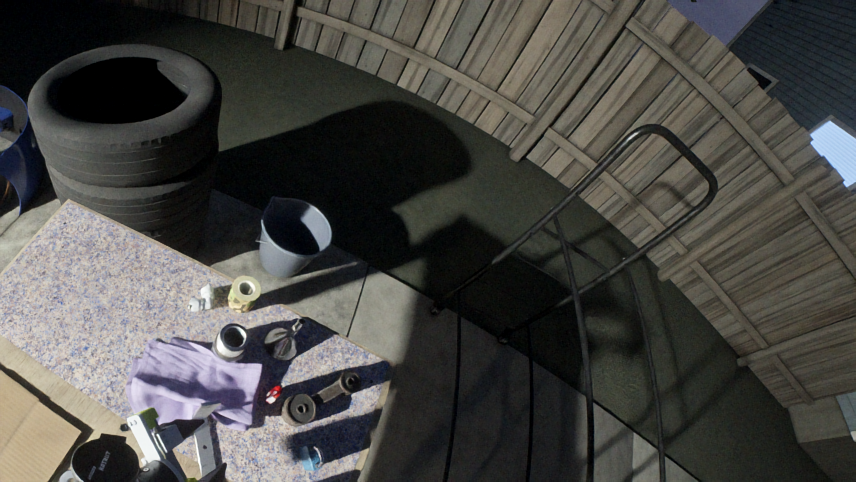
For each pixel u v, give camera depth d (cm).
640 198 150.7
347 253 164.5
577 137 170.2
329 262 161.8
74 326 61.4
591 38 115.2
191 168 108.3
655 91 97.5
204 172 110.3
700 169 33.1
